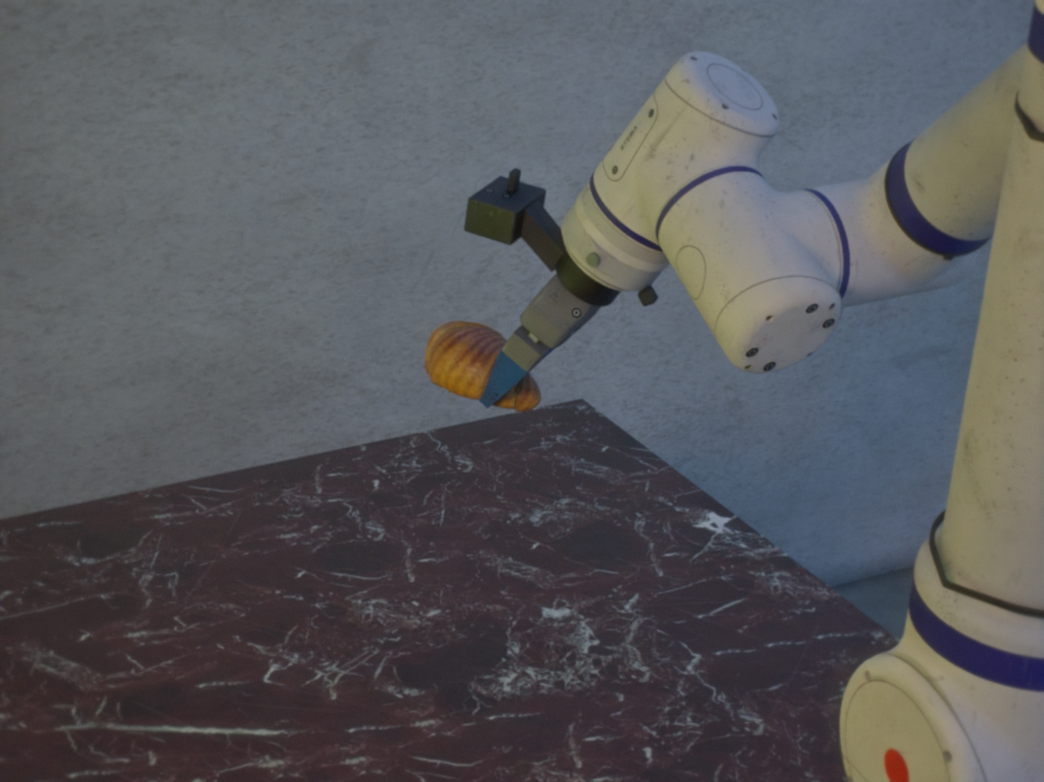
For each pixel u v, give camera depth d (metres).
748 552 2.293
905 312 3.641
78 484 3.089
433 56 3.091
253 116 3.004
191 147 2.980
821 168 3.458
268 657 2.098
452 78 3.116
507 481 2.451
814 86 3.396
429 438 2.556
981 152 1.597
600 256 1.810
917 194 1.677
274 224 3.077
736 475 3.608
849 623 2.156
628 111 3.264
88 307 2.999
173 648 2.115
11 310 2.951
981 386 1.380
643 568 2.262
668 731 1.977
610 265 1.817
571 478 2.457
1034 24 1.278
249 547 2.307
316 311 3.155
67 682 2.057
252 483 2.448
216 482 2.450
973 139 1.601
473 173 3.187
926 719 1.460
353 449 2.529
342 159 3.086
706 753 1.944
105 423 3.073
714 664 2.084
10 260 2.925
